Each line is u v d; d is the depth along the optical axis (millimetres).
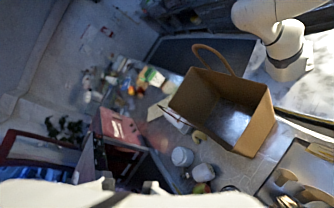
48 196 65
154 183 121
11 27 1672
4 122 2188
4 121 2202
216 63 1829
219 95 570
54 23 2428
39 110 2630
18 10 1648
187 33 2773
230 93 448
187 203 71
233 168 416
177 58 2654
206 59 2016
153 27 3590
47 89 2889
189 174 533
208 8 1537
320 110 353
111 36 3160
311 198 225
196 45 273
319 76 384
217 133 519
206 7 1541
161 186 556
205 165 440
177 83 847
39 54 2515
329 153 224
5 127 2118
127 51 3549
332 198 172
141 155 781
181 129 583
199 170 444
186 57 2437
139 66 1500
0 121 2090
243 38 1611
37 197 63
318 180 258
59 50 2704
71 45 2801
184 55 2512
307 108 377
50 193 68
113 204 60
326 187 250
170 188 518
